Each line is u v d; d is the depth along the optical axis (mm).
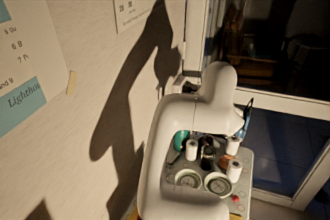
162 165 436
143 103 739
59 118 382
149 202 394
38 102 331
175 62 996
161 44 777
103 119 521
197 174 767
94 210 576
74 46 379
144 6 578
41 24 307
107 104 524
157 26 707
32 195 362
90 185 530
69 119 408
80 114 435
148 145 443
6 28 264
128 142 691
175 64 1003
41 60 320
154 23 679
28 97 313
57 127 383
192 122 464
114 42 493
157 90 846
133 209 689
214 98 459
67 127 407
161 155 436
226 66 481
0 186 304
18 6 273
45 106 347
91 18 404
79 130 443
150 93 781
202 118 456
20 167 328
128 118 653
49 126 364
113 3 454
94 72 448
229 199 717
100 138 527
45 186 386
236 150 849
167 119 458
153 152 429
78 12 370
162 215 387
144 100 742
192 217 379
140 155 824
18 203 339
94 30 419
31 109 322
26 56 296
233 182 764
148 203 394
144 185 408
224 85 463
